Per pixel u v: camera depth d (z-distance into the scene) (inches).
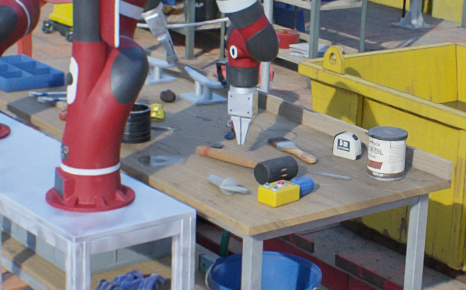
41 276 143.02
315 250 183.53
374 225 182.18
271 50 115.39
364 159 126.37
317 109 188.83
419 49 204.68
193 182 115.25
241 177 117.73
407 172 122.93
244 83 120.22
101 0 104.12
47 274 143.71
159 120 135.35
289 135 133.35
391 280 169.23
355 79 178.98
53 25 322.38
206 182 115.51
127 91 106.13
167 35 130.83
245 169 120.30
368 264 179.45
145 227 105.67
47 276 143.14
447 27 375.07
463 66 210.06
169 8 326.70
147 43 322.12
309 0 283.93
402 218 177.06
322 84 187.00
